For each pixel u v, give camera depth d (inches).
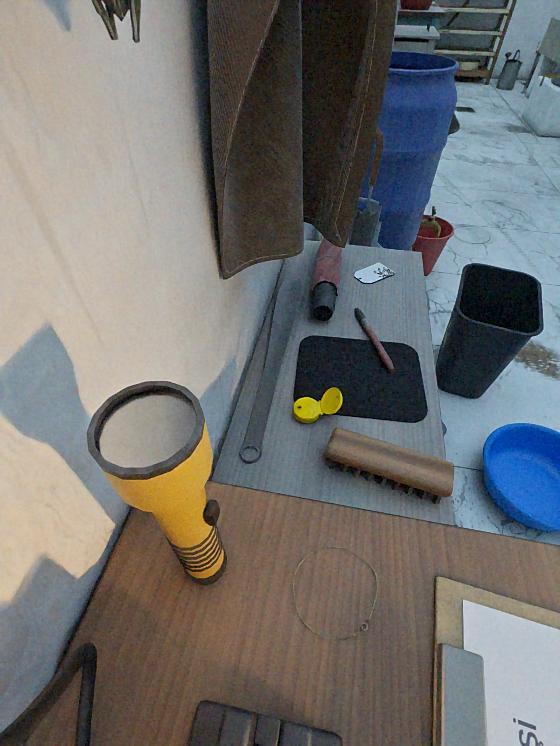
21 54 5.94
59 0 6.50
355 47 13.34
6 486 6.91
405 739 8.15
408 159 50.58
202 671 8.89
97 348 9.04
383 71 12.64
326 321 28.42
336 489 19.48
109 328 9.40
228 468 20.21
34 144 6.42
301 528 11.13
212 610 9.71
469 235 92.16
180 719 8.33
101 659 9.02
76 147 7.40
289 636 9.36
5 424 6.69
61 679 5.92
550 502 46.92
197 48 11.90
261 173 15.34
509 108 170.81
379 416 22.47
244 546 10.77
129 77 8.73
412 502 19.06
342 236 17.31
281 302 29.55
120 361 10.13
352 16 12.83
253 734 6.77
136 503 5.68
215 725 7.86
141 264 10.47
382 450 19.33
